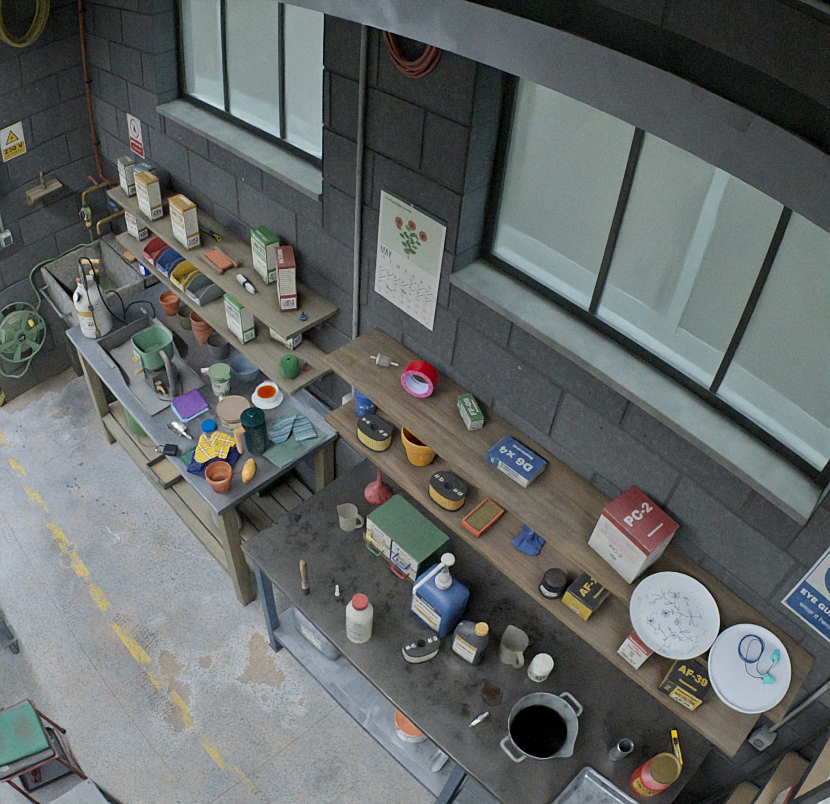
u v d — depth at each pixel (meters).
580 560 1.831
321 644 2.905
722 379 1.651
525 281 2.000
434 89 1.719
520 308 1.929
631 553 1.730
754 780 2.036
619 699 2.227
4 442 3.964
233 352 3.372
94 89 3.350
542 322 1.892
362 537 2.655
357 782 2.787
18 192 3.459
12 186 3.409
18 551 3.444
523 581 2.099
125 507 3.718
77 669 3.023
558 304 1.949
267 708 3.005
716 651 1.630
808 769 1.441
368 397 2.228
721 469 1.630
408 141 1.891
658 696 1.837
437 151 1.831
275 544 2.609
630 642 1.865
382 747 2.738
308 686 3.099
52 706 2.862
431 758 2.664
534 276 1.979
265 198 2.589
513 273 2.020
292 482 3.619
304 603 2.445
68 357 4.407
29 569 3.376
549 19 0.419
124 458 3.955
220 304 2.987
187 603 3.349
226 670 3.119
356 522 2.701
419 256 2.099
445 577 2.223
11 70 2.955
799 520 1.481
